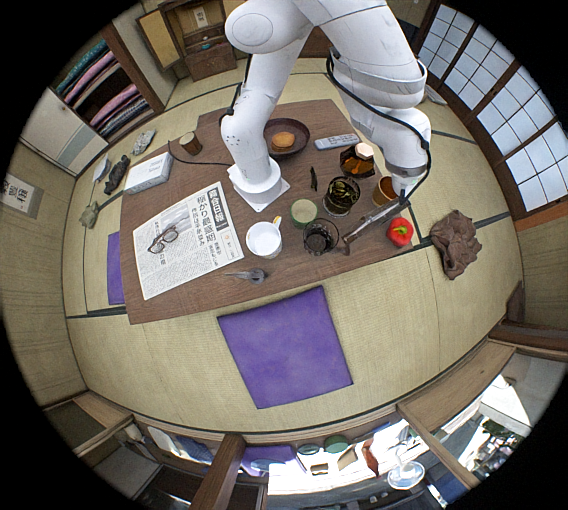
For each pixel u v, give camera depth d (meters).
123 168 0.858
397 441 0.589
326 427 0.649
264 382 0.660
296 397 0.648
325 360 0.673
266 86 0.228
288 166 0.511
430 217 0.833
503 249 0.801
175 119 0.985
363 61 0.088
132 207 0.500
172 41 0.460
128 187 0.461
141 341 0.721
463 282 0.769
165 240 0.449
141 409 0.619
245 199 0.488
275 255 0.441
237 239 0.469
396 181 0.252
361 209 0.488
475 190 0.880
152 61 0.557
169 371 0.698
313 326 0.703
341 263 0.464
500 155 0.764
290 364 0.684
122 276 0.457
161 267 0.457
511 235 0.823
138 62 0.402
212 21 0.492
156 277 0.452
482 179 0.906
